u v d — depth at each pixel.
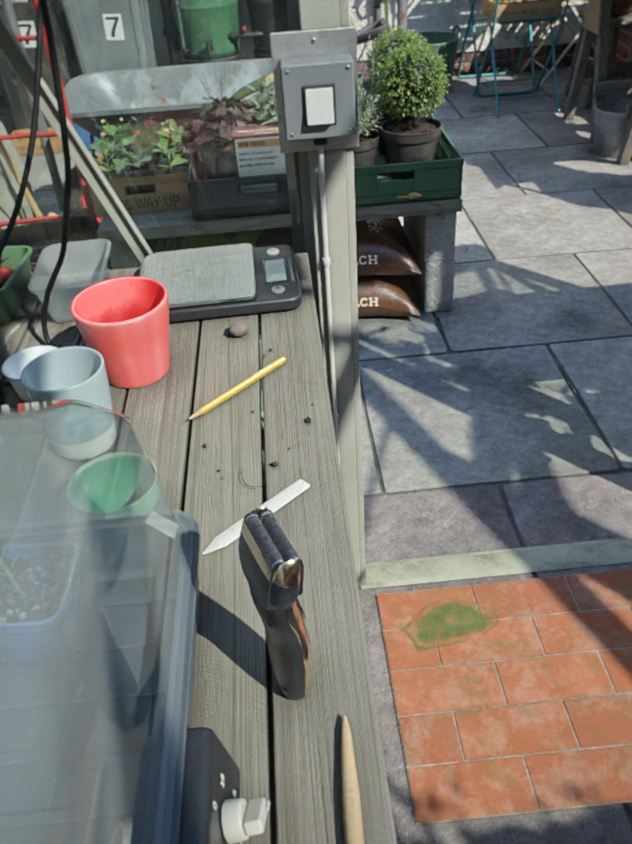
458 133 4.025
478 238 2.958
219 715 0.515
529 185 3.372
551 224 3.021
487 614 1.521
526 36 4.655
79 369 0.751
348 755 0.477
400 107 2.235
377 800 0.463
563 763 1.269
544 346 2.309
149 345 0.806
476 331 2.404
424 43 2.170
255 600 0.446
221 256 1.036
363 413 2.095
